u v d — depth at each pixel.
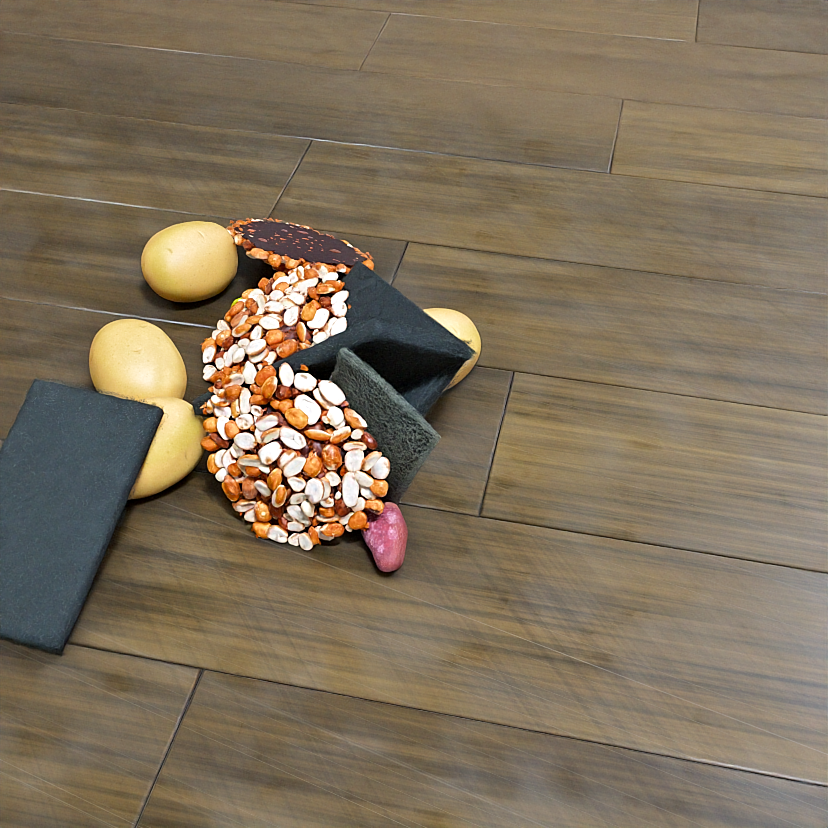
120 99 1.204
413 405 0.761
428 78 1.249
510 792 0.626
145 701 0.665
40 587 0.697
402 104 1.203
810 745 0.649
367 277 0.859
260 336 0.848
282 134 1.154
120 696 0.668
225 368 0.726
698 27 1.350
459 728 0.654
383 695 0.670
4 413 0.845
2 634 0.689
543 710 0.664
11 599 0.695
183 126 1.163
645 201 1.069
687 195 1.077
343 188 1.080
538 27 1.347
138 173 1.095
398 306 0.819
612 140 1.152
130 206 1.053
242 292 0.958
